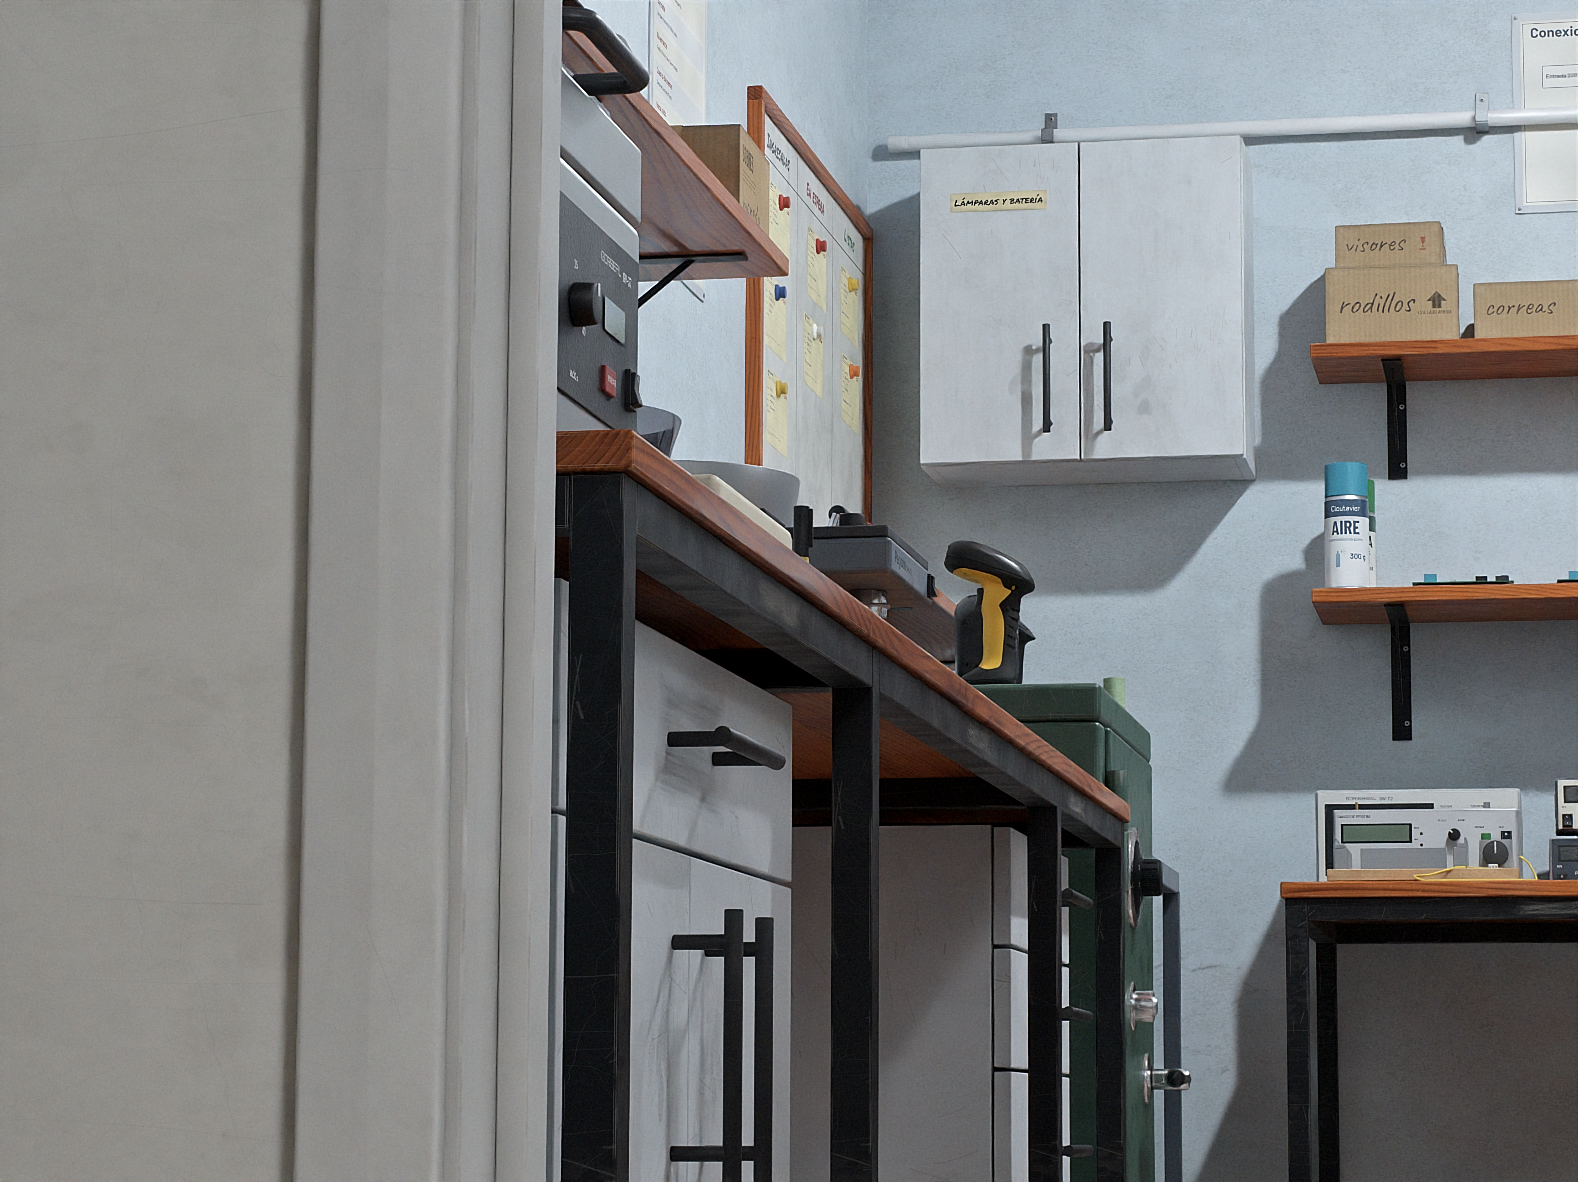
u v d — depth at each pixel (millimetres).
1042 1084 3777
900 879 3882
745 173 4357
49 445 1428
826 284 5877
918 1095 3849
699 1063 2459
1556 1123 5908
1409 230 5948
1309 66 6207
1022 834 3950
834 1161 2760
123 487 1420
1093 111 6266
